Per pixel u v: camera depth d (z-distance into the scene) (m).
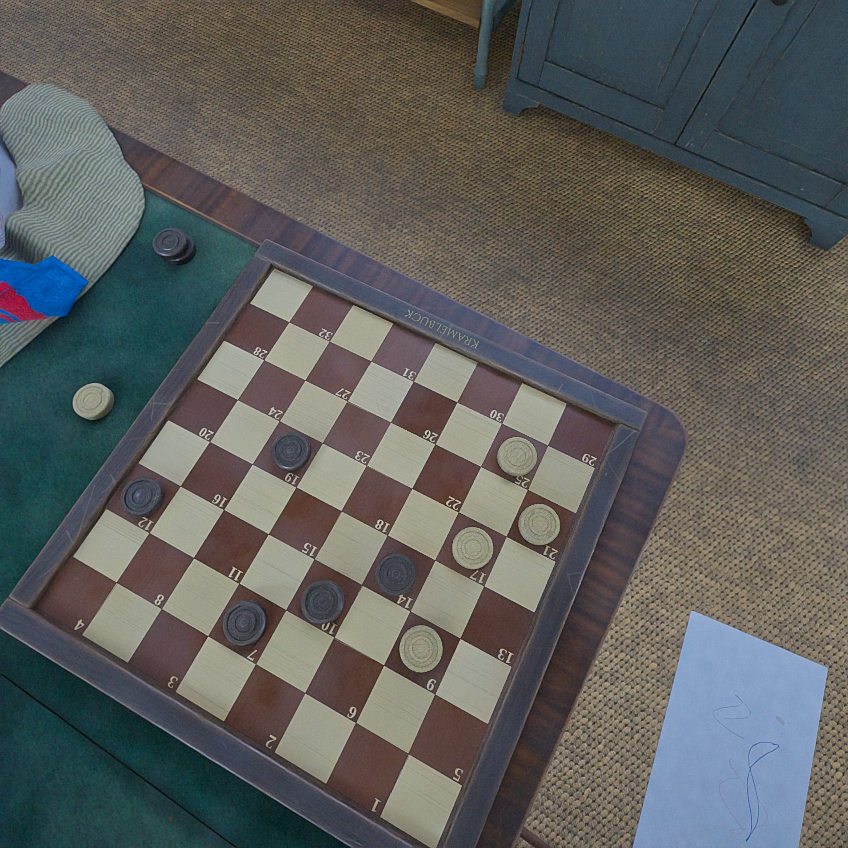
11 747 0.366
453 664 0.374
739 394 1.226
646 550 1.116
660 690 1.033
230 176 1.415
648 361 1.251
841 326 1.282
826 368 1.248
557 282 1.317
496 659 0.375
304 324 0.457
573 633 0.391
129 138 0.533
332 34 1.579
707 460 1.177
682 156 1.335
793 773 0.990
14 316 0.445
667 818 0.966
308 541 0.400
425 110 1.489
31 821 0.353
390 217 1.376
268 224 0.502
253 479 0.414
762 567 1.106
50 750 0.366
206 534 0.401
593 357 1.254
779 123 1.164
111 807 0.355
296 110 1.487
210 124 1.470
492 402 0.435
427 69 1.537
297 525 0.403
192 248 0.484
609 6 1.143
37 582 0.384
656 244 1.353
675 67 1.181
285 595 0.388
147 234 0.498
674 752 0.999
